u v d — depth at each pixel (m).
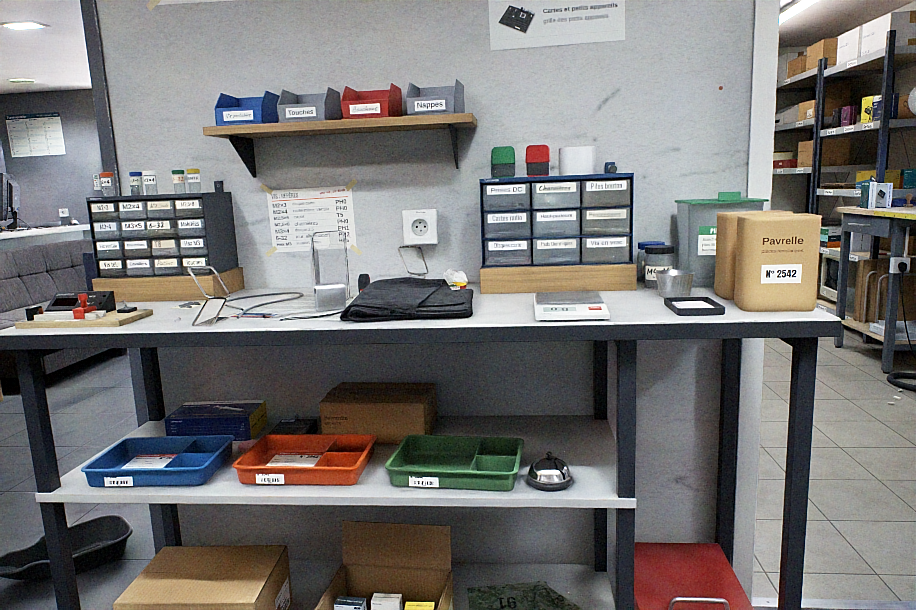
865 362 3.847
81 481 1.354
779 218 1.103
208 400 1.728
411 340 1.141
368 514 1.744
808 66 5.166
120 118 1.609
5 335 1.217
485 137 1.532
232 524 1.790
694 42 1.450
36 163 6.882
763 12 1.415
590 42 1.468
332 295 1.297
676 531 1.669
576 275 1.404
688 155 1.496
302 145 1.577
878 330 3.747
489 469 1.311
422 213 1.540
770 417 3.052
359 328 1.148
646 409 1.617
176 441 1.463
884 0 4.424
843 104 5.153
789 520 1.169
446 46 1.503
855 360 3.895
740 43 1.441
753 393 1.572
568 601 1.540
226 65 1.559
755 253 1.118
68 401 3.725
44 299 4.697
